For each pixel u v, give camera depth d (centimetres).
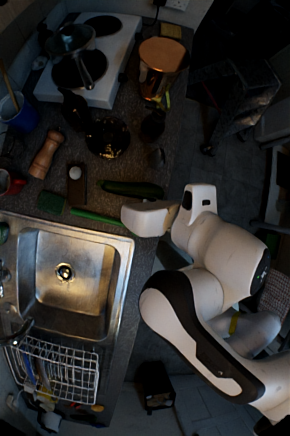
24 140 55.3
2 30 7.9
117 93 57.9
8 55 35.0
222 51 150.7
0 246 56.6
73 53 39.9
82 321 72.9
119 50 49.3
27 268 66.6
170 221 39.8
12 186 48.9
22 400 61.0
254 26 152.4
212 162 157.9
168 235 156.7
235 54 152.8
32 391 55.9
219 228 28.8
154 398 119.1
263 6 98.1
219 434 69.0
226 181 160.8
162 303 23.4
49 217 58.5
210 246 28.0
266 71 80.3
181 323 21.5
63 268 75.8
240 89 82.0
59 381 64.0
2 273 52.5
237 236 26.2
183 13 48.9
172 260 110.7
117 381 66.8
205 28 145.9
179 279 25.0
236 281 24.2
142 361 166.4
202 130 154.7
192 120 153.0
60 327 64.8
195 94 151.5
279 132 128.3
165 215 37.3
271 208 151.8
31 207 57.5
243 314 48.8
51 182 57.8
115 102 58.1
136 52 57.0
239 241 25.4
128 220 37.8
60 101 53.5
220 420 91.9
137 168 60.8
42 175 53.2
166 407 123.3
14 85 47.5
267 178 166.5
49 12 37.7
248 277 22.7
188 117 152.4
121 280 62.7
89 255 77.0
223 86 153.9
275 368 14.3
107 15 45.8
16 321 59.1
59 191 58.3
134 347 163.5
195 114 152.9
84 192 55.4
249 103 103.2
